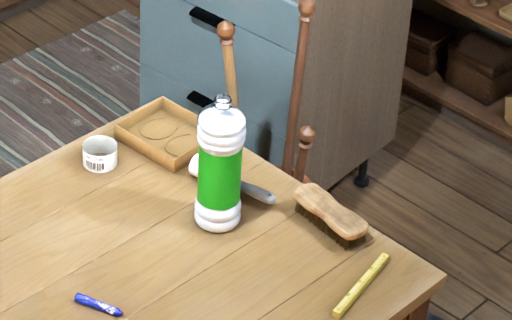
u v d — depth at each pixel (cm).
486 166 433.1
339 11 363.8
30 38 502.4
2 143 444.0
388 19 387.6
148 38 398.8
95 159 300.3
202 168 277.3
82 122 454.6
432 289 270.0
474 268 389.8
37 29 508.0
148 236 283.3
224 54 327.0
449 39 466.4
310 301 265.6
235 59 374.5
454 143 444.4
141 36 400.8
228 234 283.8
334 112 383.7
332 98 379.6
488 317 371.6
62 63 486.6
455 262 392.3
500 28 422.3
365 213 412.8
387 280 270.7
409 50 466.7
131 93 469.8
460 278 386.1
